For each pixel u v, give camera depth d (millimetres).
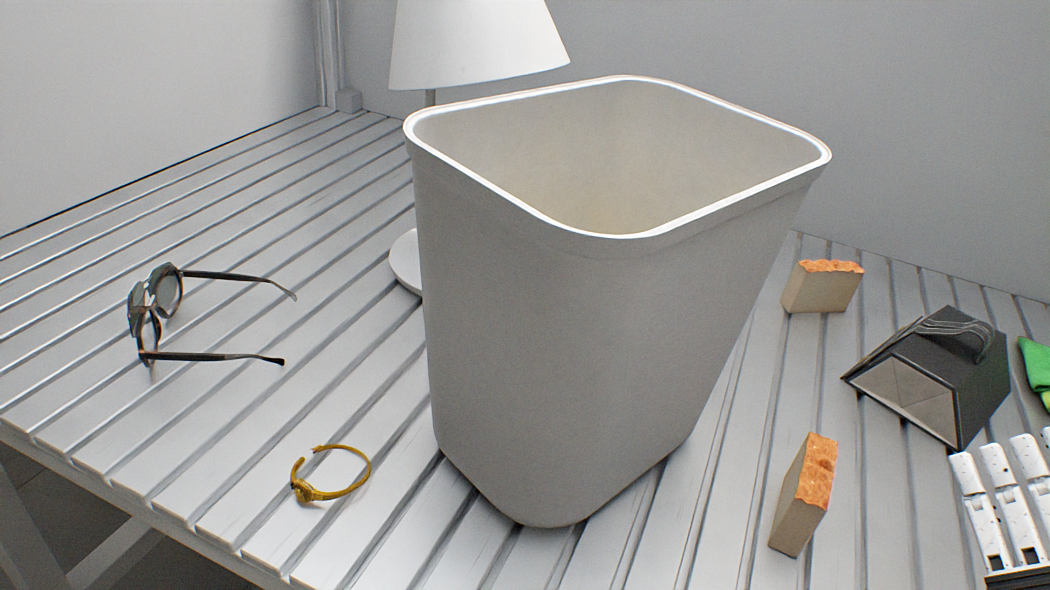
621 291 362
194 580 1284
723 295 472
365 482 557
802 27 899
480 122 483
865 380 723
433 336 496
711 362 538
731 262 447
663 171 609
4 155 758
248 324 717
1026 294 957
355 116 1241
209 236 840
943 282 968
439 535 521
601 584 502
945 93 870
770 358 764
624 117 595
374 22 1165
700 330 478
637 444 519
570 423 434
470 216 395
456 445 542
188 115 988
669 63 997
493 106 485
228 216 889
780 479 611
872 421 693
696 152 577
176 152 990
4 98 737
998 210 916
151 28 882
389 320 740
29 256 760
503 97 494
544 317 380
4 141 753
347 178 1020
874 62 886
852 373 758
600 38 1020
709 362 535
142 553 1123
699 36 960
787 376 740
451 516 537
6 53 723
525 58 615
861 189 978
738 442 645
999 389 733
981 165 896
